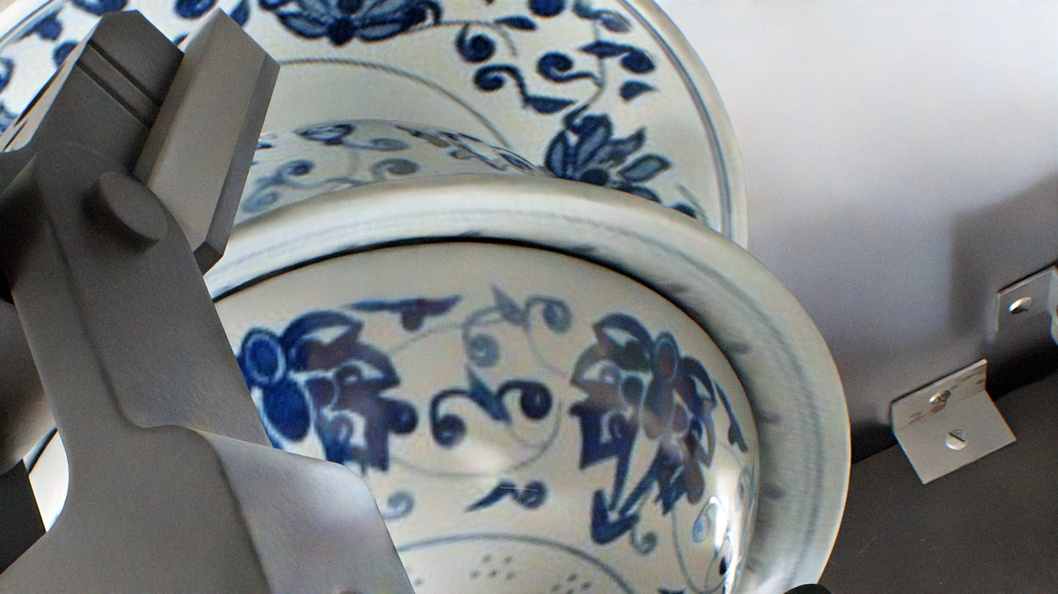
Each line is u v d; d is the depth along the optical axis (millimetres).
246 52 119
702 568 148
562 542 136
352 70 175
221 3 163
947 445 619
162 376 83
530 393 131
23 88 163
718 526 147
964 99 440
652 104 179
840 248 491
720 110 174
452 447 129
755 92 406
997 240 520
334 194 121
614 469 135
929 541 612
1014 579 596
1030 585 593
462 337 129
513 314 131
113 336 81
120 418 78
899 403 606
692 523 144
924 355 580
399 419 128
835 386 148
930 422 625
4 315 86
